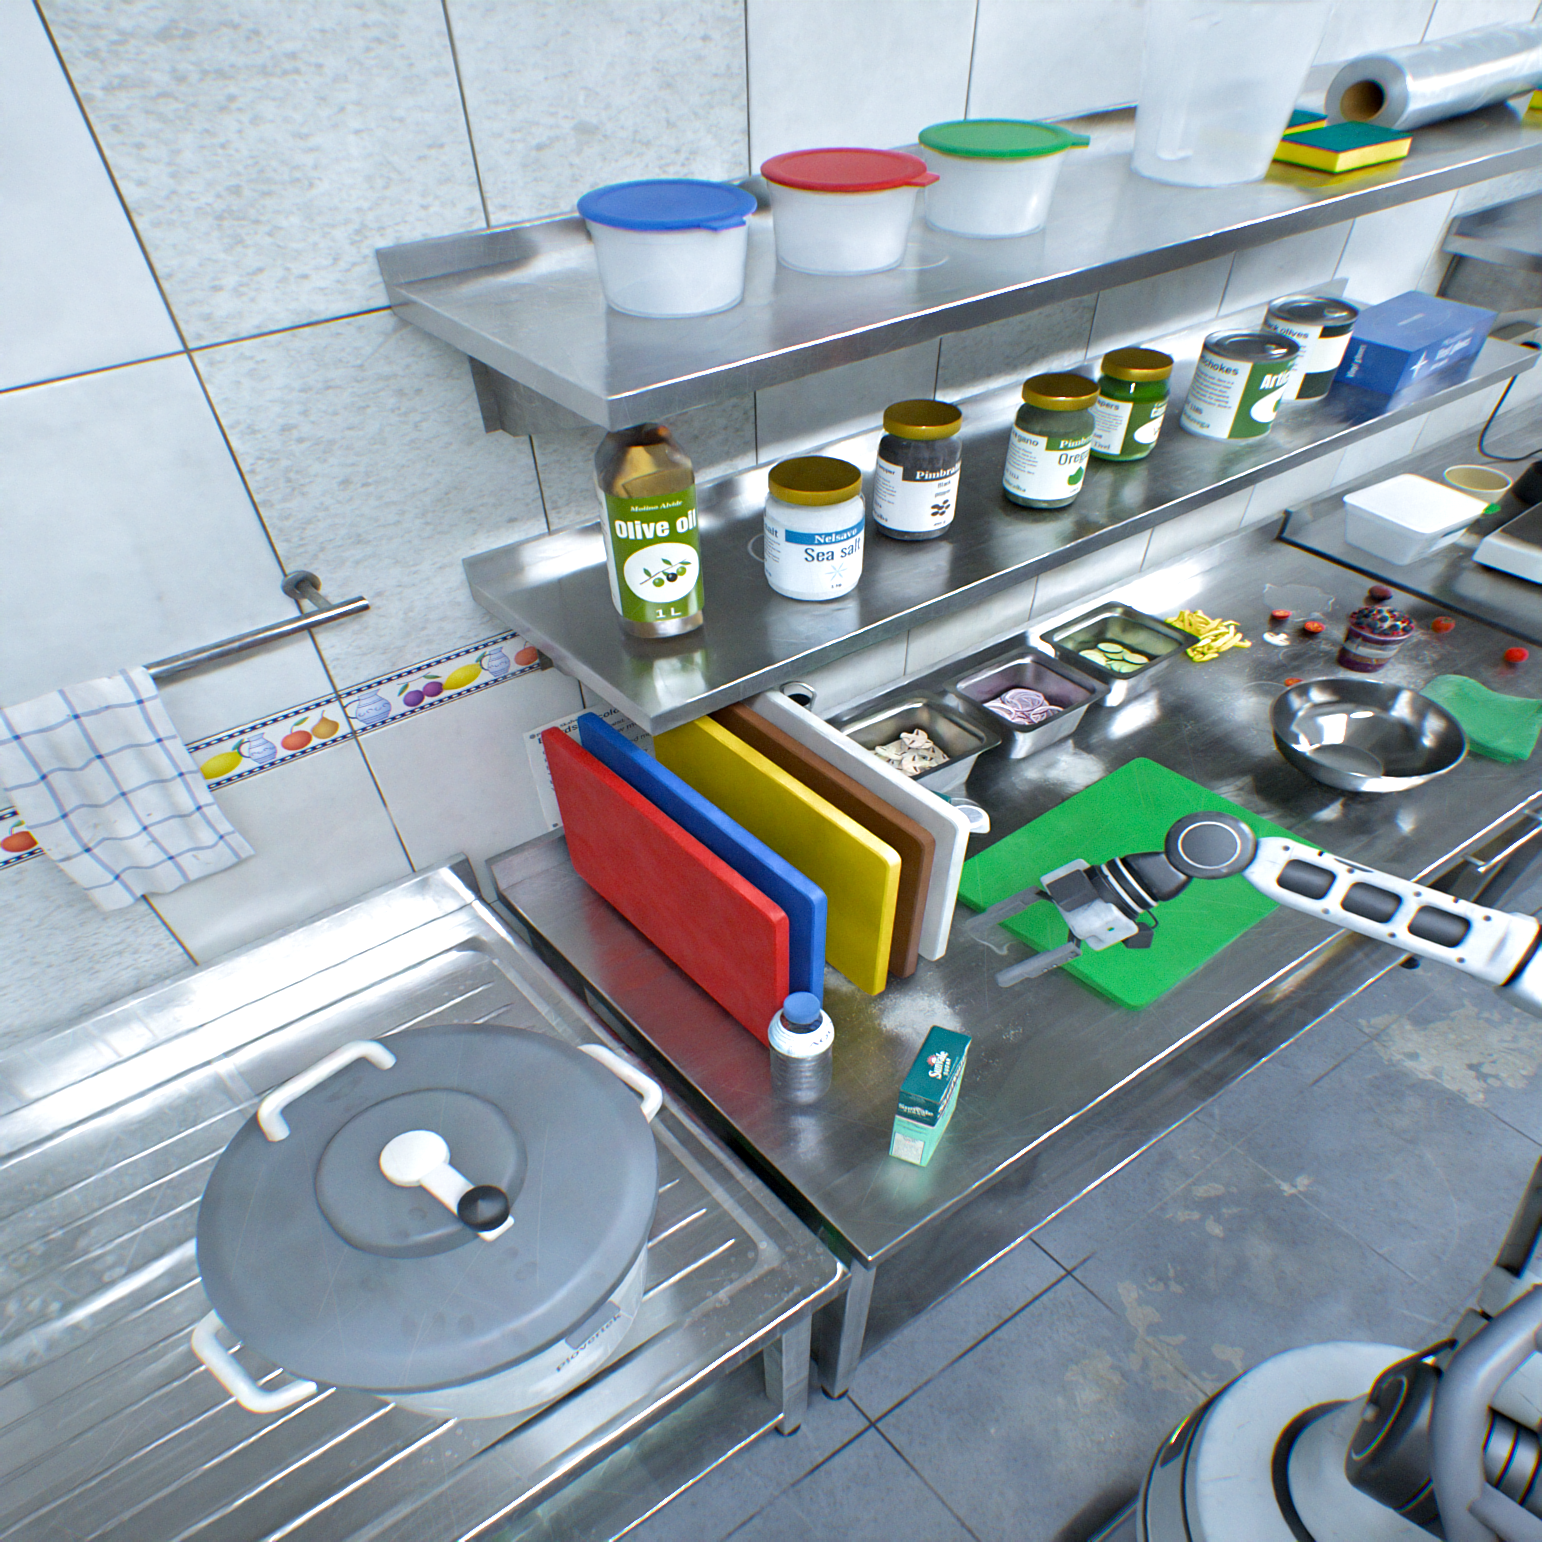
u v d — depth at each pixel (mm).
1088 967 1399
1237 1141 2143
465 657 1265
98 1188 1218
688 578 1064
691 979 1410
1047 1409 1801
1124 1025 1356
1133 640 1858
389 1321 843
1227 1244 1997
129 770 1022
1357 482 2222
